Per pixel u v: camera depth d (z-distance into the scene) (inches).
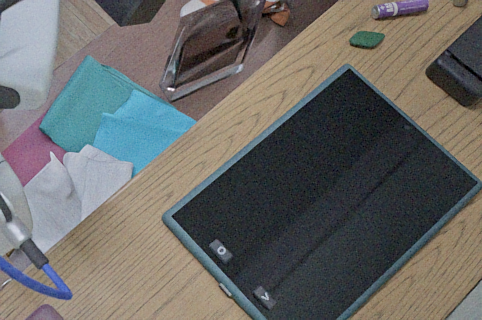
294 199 17.52
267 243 17.07
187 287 17.01
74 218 34.11
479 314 15.48
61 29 79.87
